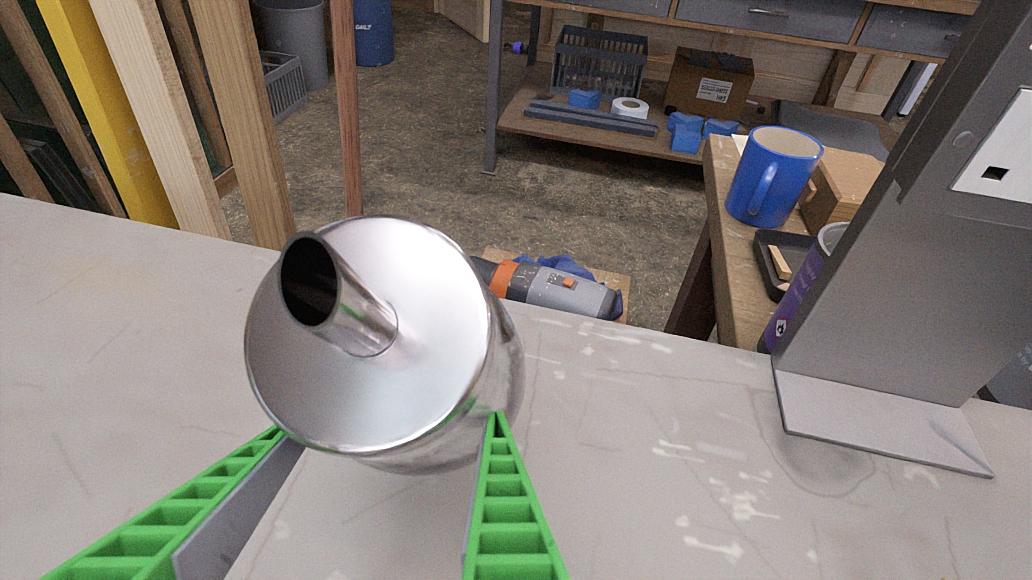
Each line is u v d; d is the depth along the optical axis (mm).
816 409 332
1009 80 189
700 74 2229
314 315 107
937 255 279
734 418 328
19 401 296
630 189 2222
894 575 263
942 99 218
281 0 2633
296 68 2478
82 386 307
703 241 870
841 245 299
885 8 1570
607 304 573
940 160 212
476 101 2792
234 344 339
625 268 1810
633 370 351
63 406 296
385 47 3019
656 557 260
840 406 336
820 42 1664
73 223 419
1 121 1194
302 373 118
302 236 85
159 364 323
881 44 1631
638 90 2302
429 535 259
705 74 2224
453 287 124
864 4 1575
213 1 435
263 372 118
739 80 2201
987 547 278
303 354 119
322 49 2644
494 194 2103
